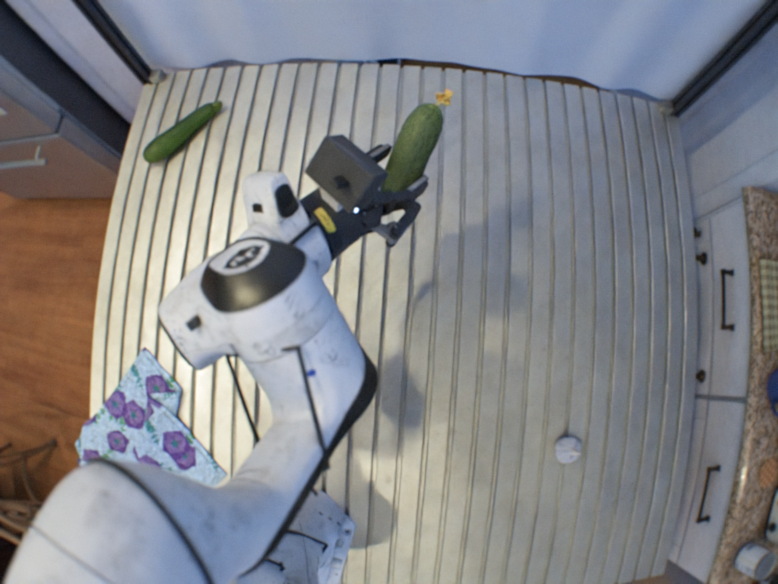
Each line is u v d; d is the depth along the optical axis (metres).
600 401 0.804
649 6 0.618
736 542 0.663
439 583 0.749
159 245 0.856
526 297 0.836
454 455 0.792
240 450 0.793
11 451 1.555
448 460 0.802
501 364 0.818
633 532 0.757
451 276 0.843
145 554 0.167
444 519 0.783
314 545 0.599
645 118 0.899
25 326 1.656
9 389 1.606
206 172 0.879
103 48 0.930
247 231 0.449
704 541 0.760
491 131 0.889
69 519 0.159
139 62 0.847
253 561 0.248
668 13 0.620
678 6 0.595
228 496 0.254
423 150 0.558
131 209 0.869
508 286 0.852
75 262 1.703
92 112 1.176
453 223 0.859
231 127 0.895
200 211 0.866
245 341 0.341
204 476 0.780
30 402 1.599
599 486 0.788
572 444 0.754
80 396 1.609
